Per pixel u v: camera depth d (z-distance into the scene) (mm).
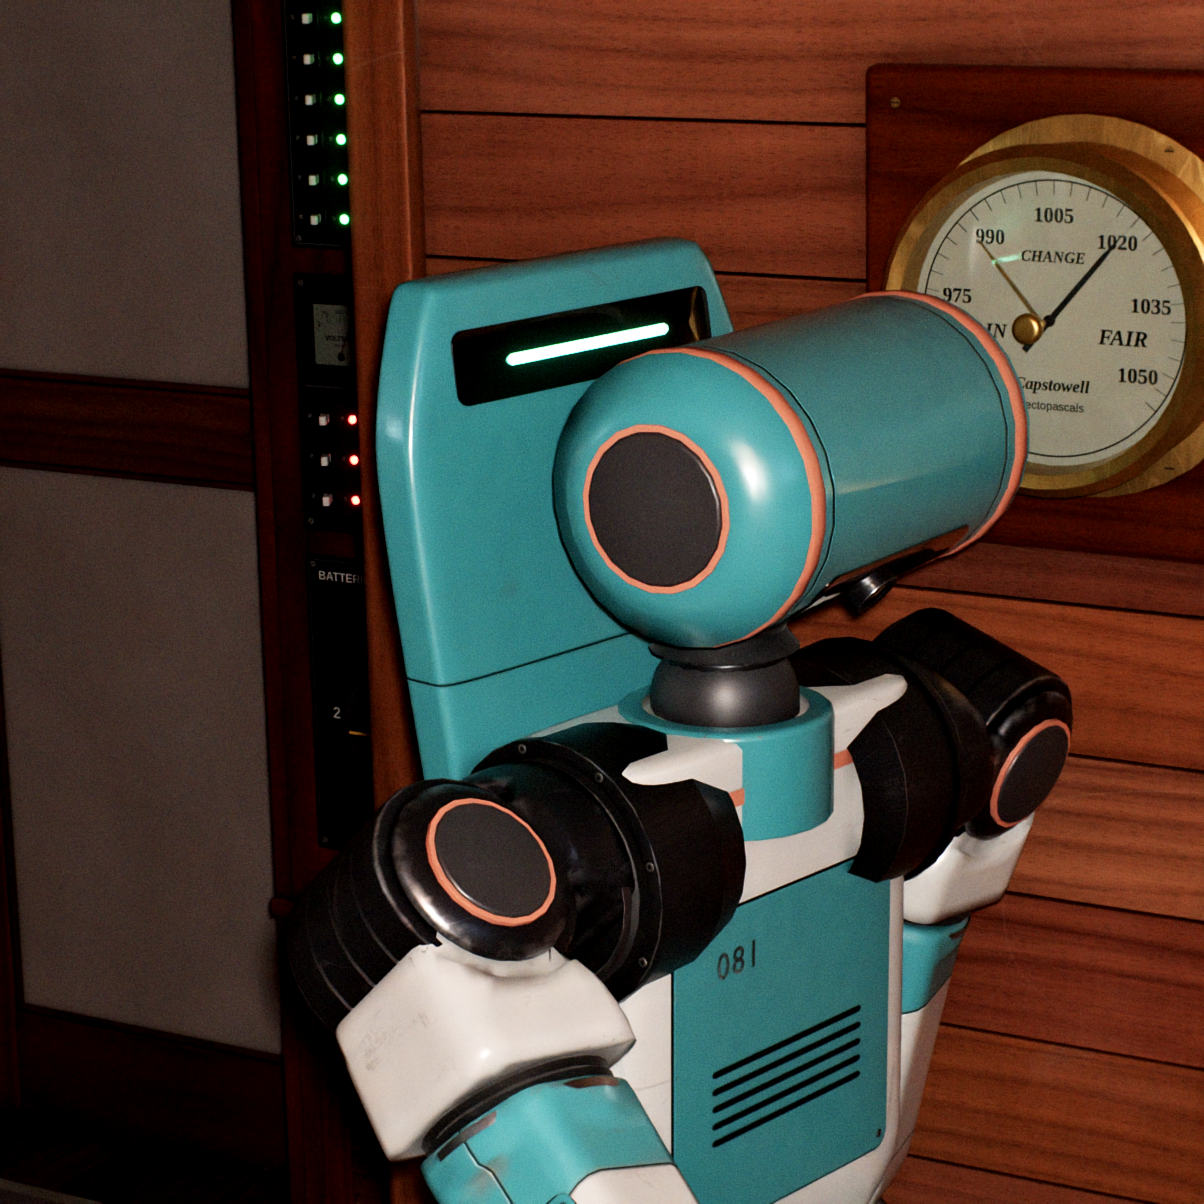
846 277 1857
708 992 1516
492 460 1522
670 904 1454
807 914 1565
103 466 4252
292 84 3190
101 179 4164
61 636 4364
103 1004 4471
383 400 1497
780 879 1546
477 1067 1342
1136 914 1853
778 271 1878
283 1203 4282
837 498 1404
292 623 3338
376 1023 1386
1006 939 1898
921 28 1801
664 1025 1499
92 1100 4506
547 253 1953
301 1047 3455
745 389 1387
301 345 3253
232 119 4042
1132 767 1835
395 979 1376
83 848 4427
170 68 4072
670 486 1395
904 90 1793
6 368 4310
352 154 1993
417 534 1494
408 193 1981
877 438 1435
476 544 1516
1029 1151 1921
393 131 1973
